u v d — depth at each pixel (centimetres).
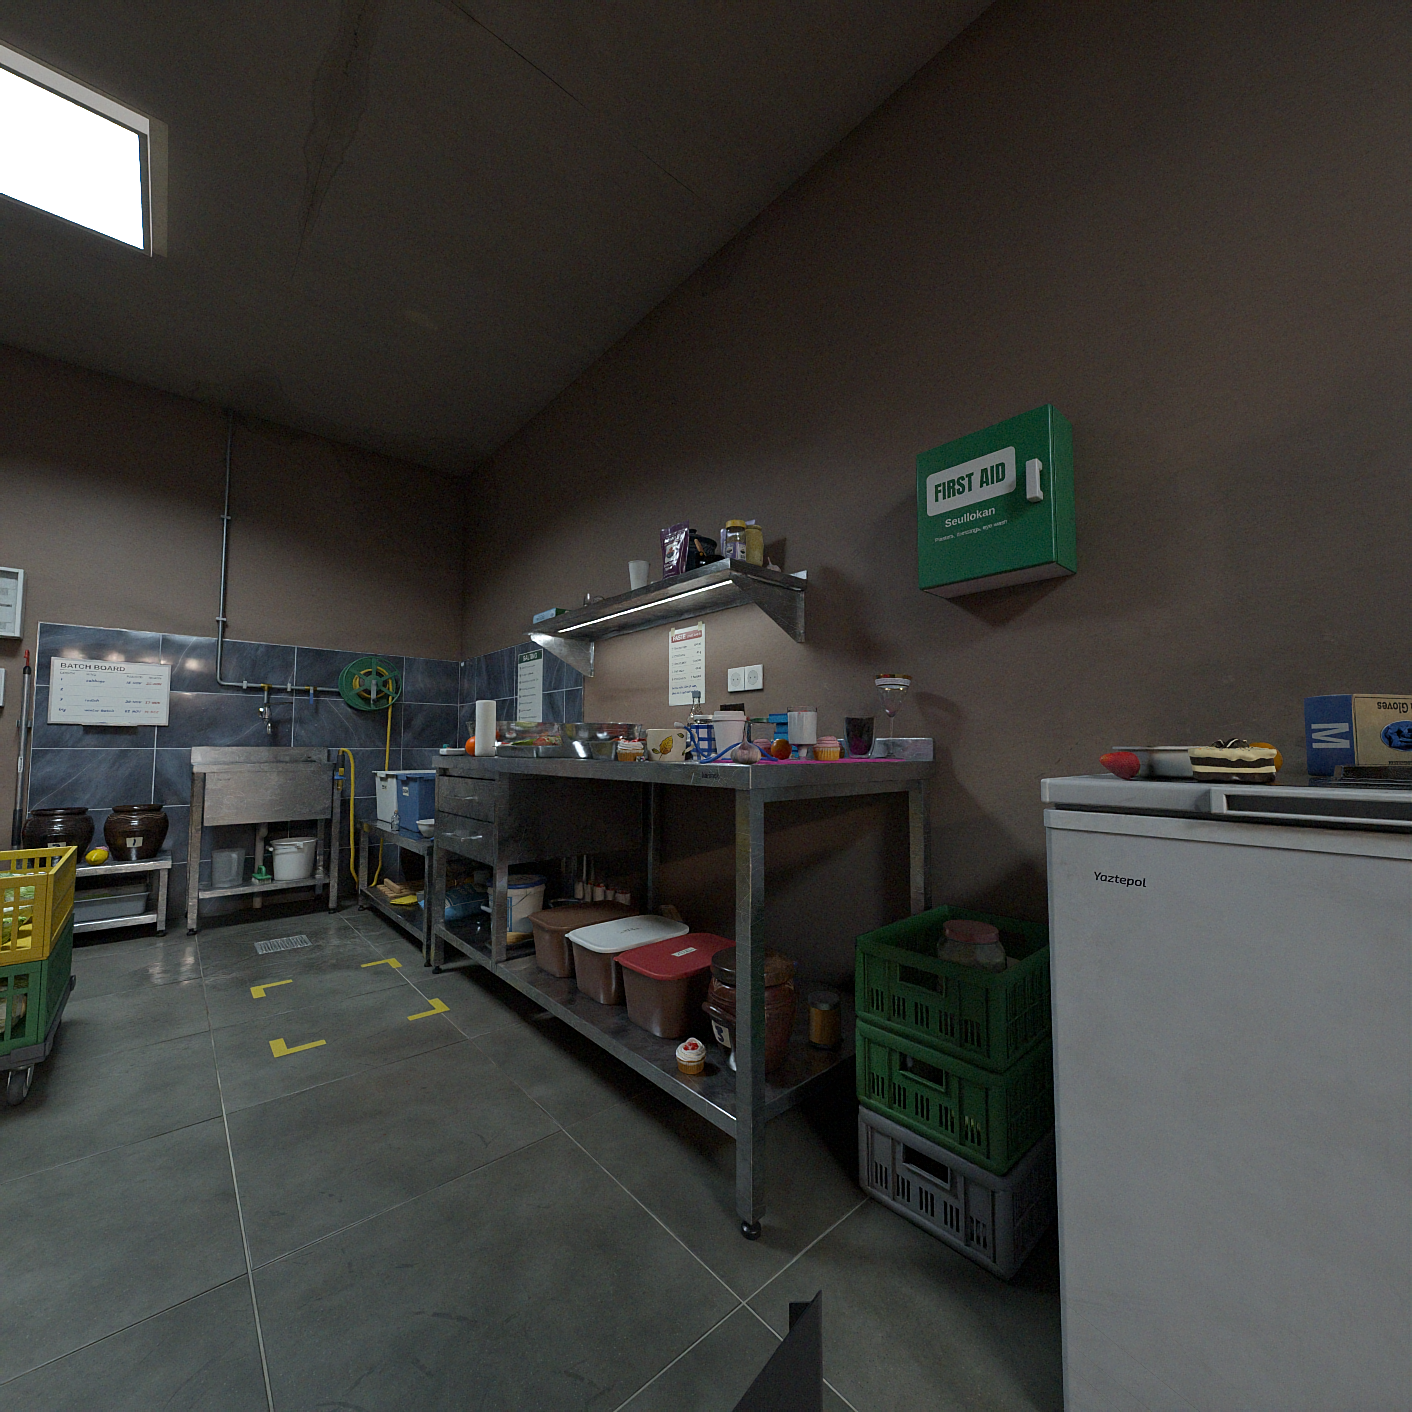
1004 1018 105.2
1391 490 103.4
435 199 216.1
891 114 181.0
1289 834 65.6
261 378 320.8
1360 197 107.5
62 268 247.4
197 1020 202.3
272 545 361.2
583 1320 96.3
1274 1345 65.1
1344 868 62.6
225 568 343.3
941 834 160.7
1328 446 109.3
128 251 238.9
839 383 191.5
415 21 163.2
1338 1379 61.6
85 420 311.2
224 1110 152.4
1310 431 111.1
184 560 334.5
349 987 230.3
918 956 116.1
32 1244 110.9
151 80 177.7
